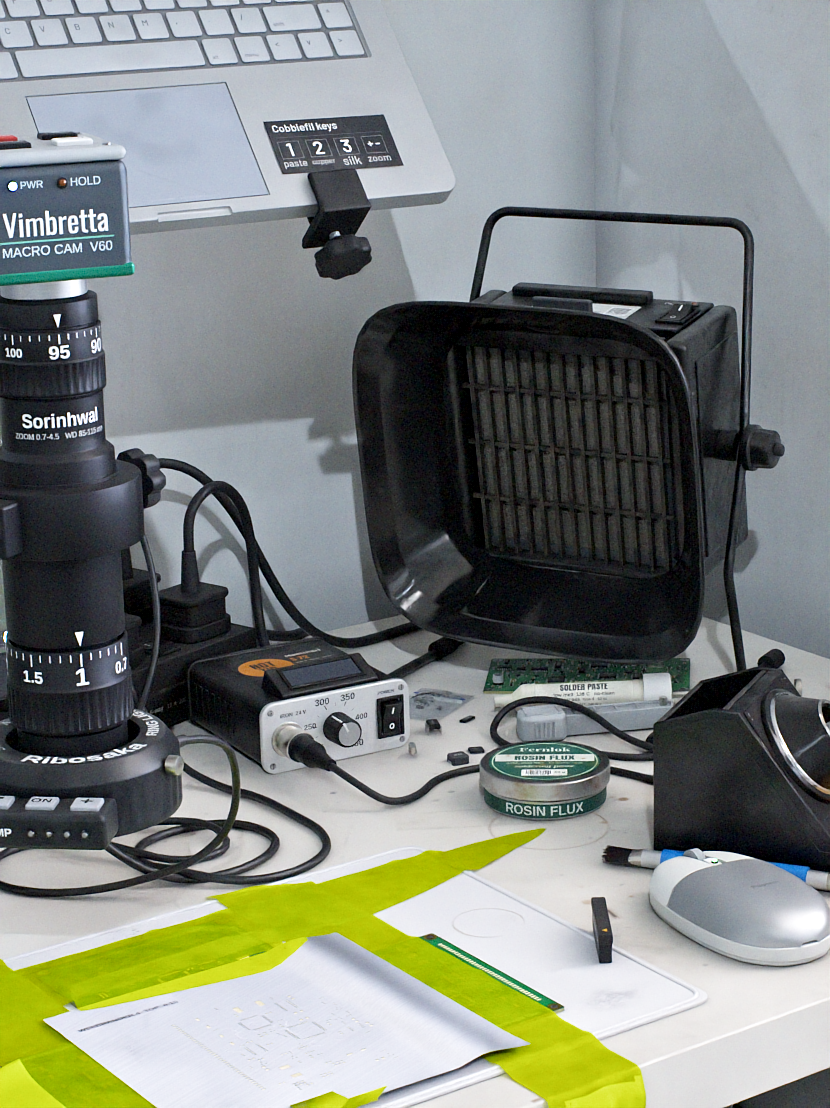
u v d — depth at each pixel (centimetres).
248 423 162.5
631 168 171.0
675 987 111.9
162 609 150.1
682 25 164.4
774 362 162.6
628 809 133.3
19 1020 110.4
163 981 113.5
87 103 127.9
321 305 163.9
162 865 125.6
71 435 104.9
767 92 158.9
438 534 154.1
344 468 167.5
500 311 142.1
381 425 150.2
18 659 107.5
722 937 114.9
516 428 151.6
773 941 113.6
